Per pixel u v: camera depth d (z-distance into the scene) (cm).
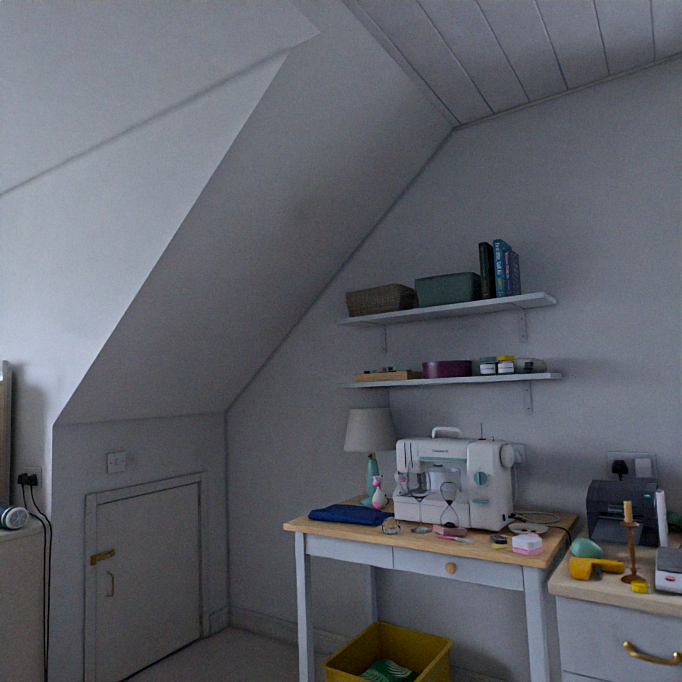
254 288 219.8
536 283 198.4
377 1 146.6
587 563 130.2
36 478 209.9
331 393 248.3
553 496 191.0
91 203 200.9
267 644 251.9
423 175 227.5
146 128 183.9
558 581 125.9
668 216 175.8
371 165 205.9
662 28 163.4
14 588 188.1
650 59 178.8
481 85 189.7
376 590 229.2
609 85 188.2
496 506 164.0
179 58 150.6
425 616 216.0
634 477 176.6
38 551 195.9
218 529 275.9
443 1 147.7
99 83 161.0
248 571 271.3
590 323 187.2
